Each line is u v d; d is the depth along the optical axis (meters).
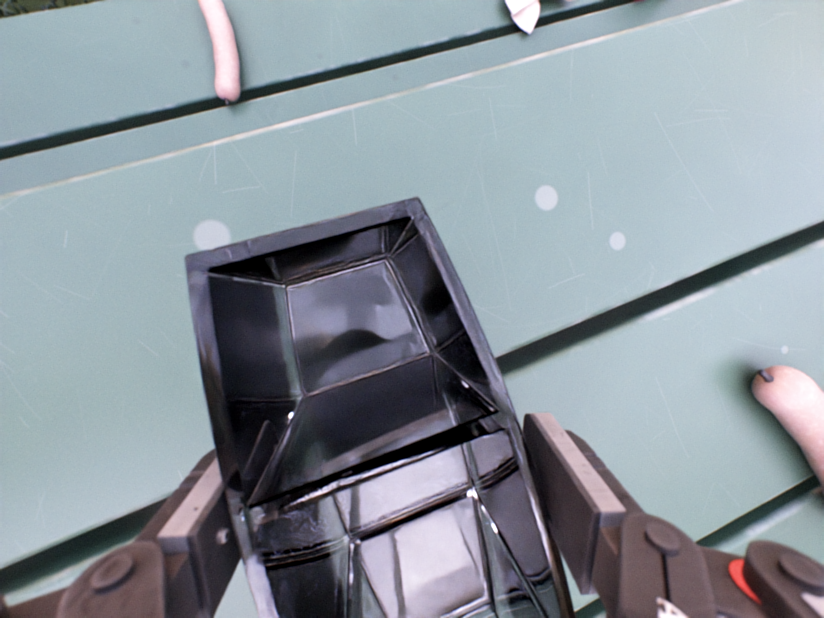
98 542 0.148
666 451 0.186
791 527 0.204
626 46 0.173
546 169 0.167
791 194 0.195
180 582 0.060
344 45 0.424
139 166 0.135
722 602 0.055
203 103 0.404
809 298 0.200
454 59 0.450
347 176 0.150
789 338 0.199
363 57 0.428
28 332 0.130
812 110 0.196
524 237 0.166
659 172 0.179
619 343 0.178
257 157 0.143
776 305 0.196
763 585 0.054
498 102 0.161
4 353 0.129
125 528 0.152
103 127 0.387
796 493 0.211
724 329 0.190
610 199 0.174
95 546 0.146
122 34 0.380
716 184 0.186
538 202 0.167
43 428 0.132
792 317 0.199
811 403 0.172
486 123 0.160
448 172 0.158
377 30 0.430
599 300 0.175
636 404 0.181
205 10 0.375
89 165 0.378
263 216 0.144
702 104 0.182
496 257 0.164
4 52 0.362
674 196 0.181
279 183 0.144
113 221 0.134
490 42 0.458
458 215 0.160
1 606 0.050
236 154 0.141
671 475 0.187
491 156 0.161
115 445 0.137
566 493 0.078
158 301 0.138
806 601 0.051
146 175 0.135
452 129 0.158
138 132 0.386
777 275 0.195
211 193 0.140
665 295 0.202
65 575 0.136
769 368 0.185
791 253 0.199
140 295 0.136
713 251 0.187
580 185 0.171
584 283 0.173
